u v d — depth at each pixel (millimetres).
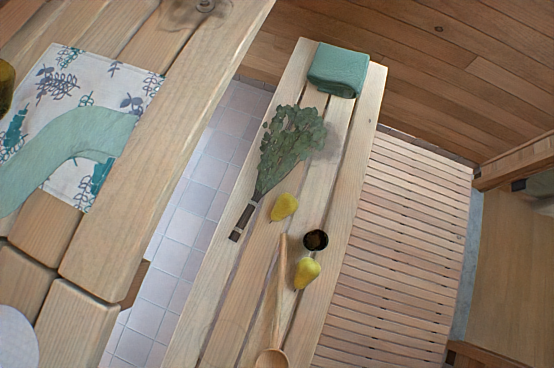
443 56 889
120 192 317
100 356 271
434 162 1425
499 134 1110
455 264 1234
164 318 1071
